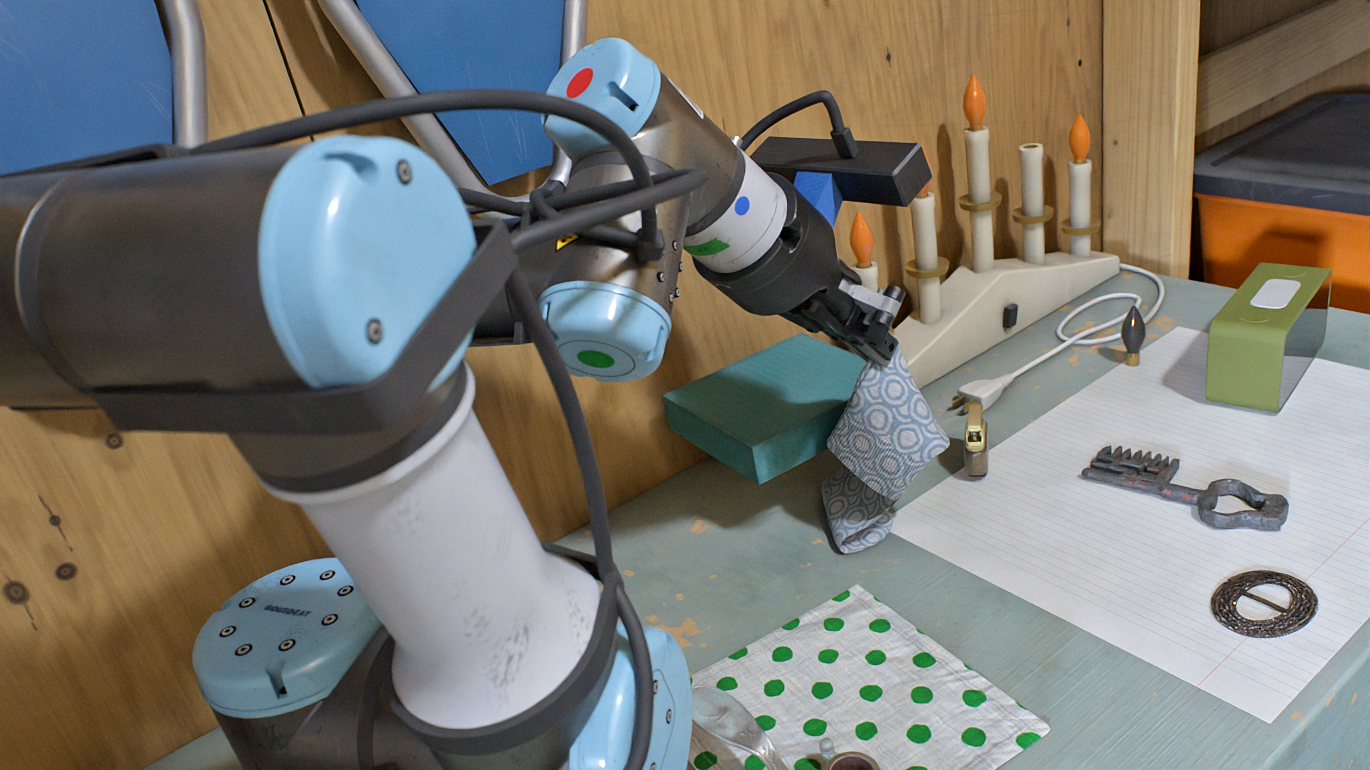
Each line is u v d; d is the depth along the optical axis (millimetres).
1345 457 760
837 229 951
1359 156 1133
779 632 697
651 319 463
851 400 712
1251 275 884
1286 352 802
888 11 917
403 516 321
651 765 419
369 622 454
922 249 946
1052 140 1110
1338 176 1091
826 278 596
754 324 921
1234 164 1181
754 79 848
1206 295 1036
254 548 700
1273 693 579
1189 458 793
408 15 623
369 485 304
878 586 723
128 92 546
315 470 298
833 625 693
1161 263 1165
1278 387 806
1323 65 1392
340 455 295
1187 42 1055
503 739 373
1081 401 896
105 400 298
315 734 437
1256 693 581
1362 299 1089
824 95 587
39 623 631
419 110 323
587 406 835
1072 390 916
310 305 253
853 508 773
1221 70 1240
